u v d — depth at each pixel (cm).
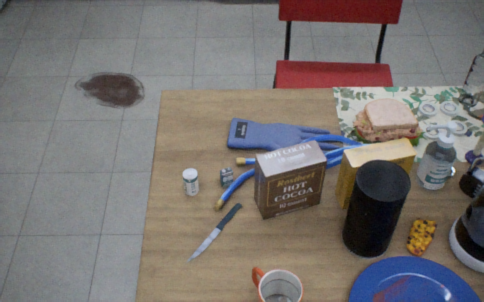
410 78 266.0
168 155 132.9
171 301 107.2
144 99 256.6
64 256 199.9
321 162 111.6
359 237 109.1
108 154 233.4
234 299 107.5
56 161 230.9
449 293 106.7
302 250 114.9
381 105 131.8
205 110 143.5
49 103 255.0
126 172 226.7
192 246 115.6
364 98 146.3
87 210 213.8
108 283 192.5
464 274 111.0
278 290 106.2
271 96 147.1
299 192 116.8
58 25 296.6
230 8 306.9
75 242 203.9
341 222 119.6
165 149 134.3
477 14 302.1
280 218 120.4
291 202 118.6
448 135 115.4
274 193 114.1
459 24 295.9
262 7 307.5
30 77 267.5
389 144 114.8
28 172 226.9
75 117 248.7
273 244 115.9
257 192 119.0
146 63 274.5
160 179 127.9
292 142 132.8
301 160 111.8
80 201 216.7
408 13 303.0
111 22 298.3
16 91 260.7
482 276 110.6
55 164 229.8
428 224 118.2
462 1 310.8
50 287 191.6
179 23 297.4
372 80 196.1
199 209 122.1
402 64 273.2
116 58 277.3
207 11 305.0
